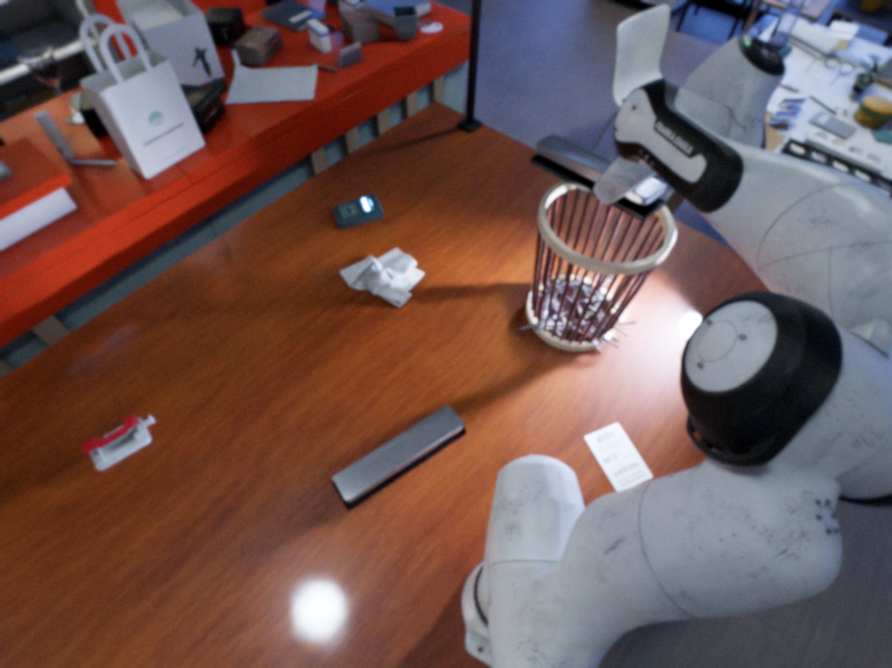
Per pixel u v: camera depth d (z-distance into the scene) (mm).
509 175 1451
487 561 619
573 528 450
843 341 306
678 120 512
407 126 1584
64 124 1486
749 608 335
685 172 487
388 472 894
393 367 1075
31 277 1177
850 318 340
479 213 1356
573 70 3447
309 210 1353
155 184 1326
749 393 303
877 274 324
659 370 1080
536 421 1007
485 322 1147
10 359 1264
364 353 1094
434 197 1390
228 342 1105
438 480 936
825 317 309
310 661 767
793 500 318
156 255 1442
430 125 1589
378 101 1773
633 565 381
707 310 1177
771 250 403
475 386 1051
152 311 1151
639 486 424
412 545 869
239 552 856
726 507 334
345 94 1637
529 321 1146
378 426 996
